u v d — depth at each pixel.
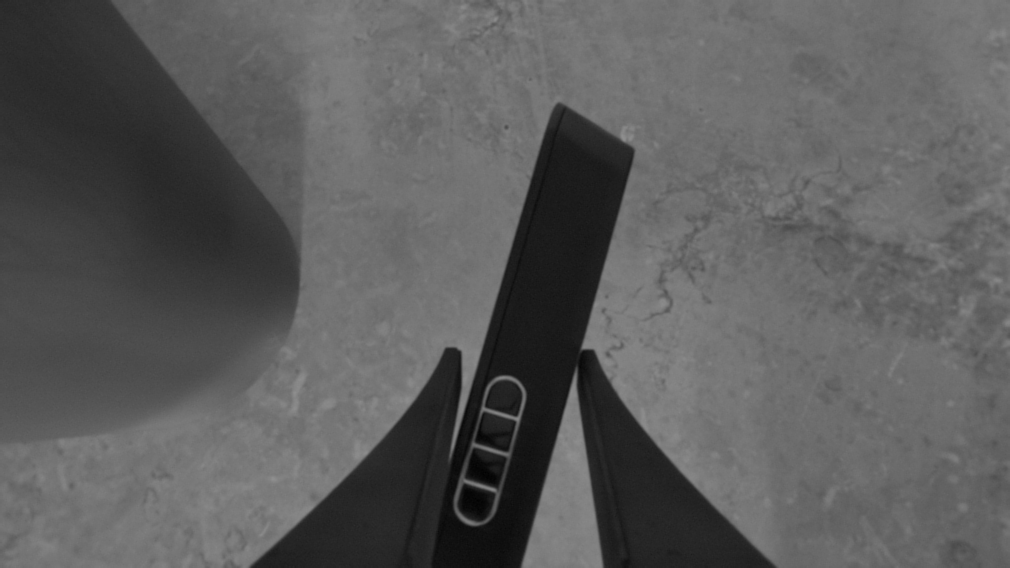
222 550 0.390
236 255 0.333
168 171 0.268
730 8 0.471
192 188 0.289
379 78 0.475
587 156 0.178
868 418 0.386
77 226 0.216
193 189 0.290
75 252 0.218
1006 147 0.427
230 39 0.493
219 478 0.402
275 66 0.484
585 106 0.457
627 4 0.478
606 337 0.410
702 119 0.448
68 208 0.210
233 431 0.410
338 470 0.399
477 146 0.454
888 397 0.388
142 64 0.269
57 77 0.203
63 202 0.208
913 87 0.444
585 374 0.176
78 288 0.225
